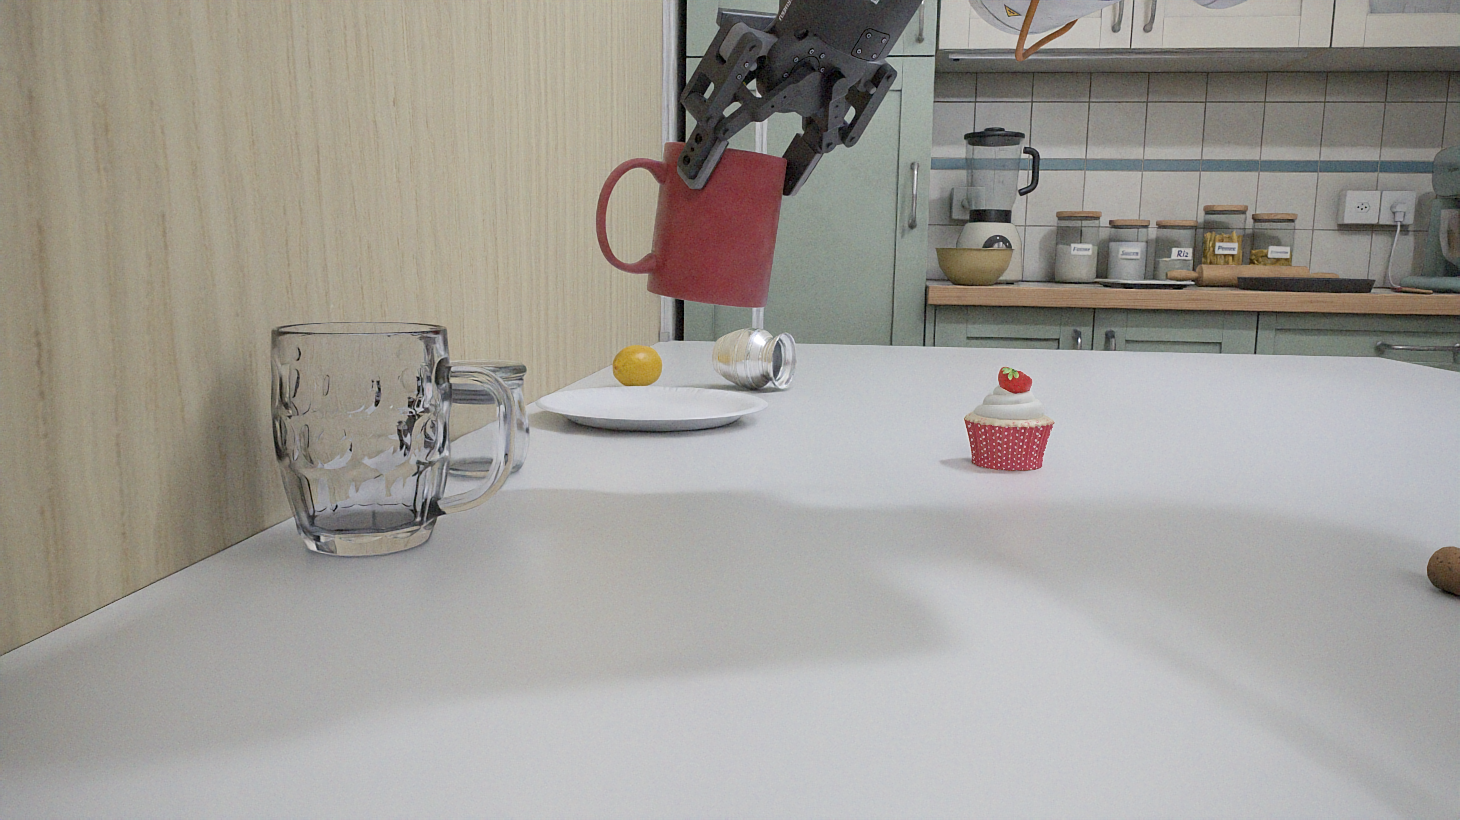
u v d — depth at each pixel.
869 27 0.591
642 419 0.952
